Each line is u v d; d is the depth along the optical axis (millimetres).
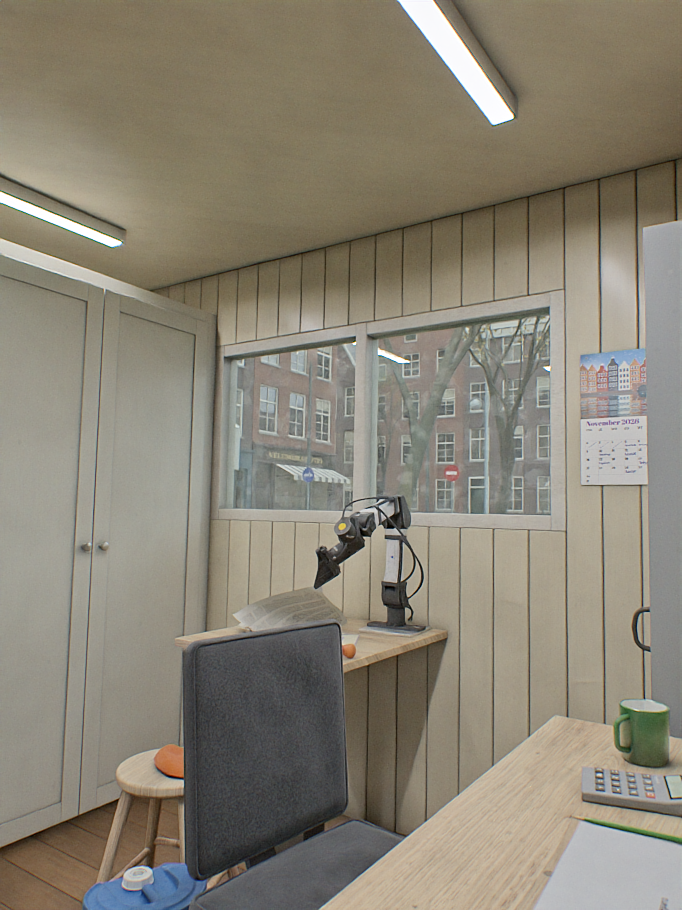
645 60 1608
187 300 3237
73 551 2443
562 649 2125
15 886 2015
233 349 3044
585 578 2102
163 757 1796
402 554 2281
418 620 2414
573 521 2136
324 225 2577
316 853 1336
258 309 2971
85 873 2094
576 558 2122
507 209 2346
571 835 883
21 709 2263
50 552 2368
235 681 1317
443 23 1414
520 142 1974
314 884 1230
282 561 2785
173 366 2866
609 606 2056
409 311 2536
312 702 1470
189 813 1230
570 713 2095
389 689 2458
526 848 846
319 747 1465
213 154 2076
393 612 2299
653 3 1429
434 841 859
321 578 2075
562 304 2211
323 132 1943
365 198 2348
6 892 1983
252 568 2873
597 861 775
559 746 1221
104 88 1758
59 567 2395
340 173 2177
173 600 2829
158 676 2751
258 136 1970
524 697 2180
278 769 1370
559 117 1846
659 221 2063
